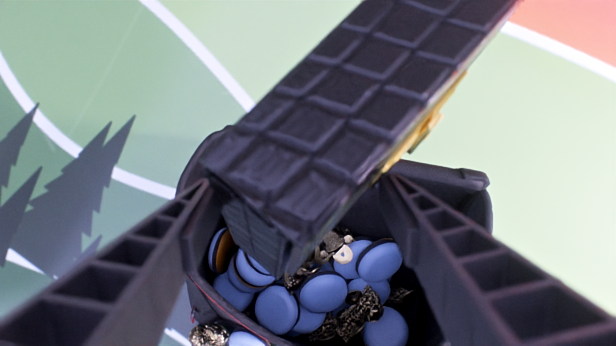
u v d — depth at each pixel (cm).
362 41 9.5
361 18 9.7
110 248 7.2
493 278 6.8
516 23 39.1
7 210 42.3
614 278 37.4
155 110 41.5
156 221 8.5
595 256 37.6
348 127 8.8
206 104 41.1
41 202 42.0
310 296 33.0
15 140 42.6
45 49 42.8
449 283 6.4
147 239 7.5
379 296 35.6
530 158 38.5
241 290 35.8
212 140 27.0
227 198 9.8
